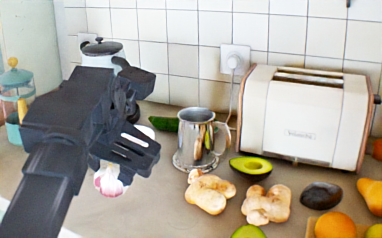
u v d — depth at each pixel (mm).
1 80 903
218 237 575
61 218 258
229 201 663
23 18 1171
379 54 746
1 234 235
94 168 548
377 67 756
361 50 769
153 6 1058
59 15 1307
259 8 887
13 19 1135
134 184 749
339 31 788
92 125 356
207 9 968
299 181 690
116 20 1145
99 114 361
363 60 773
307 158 714
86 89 358
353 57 785
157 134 953
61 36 1332
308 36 836
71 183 279
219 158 813
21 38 1173
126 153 451
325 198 594
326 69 832
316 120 684
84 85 364
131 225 627
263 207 585
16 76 905
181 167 782
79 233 615
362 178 617
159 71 1113
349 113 640
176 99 1108
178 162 794
